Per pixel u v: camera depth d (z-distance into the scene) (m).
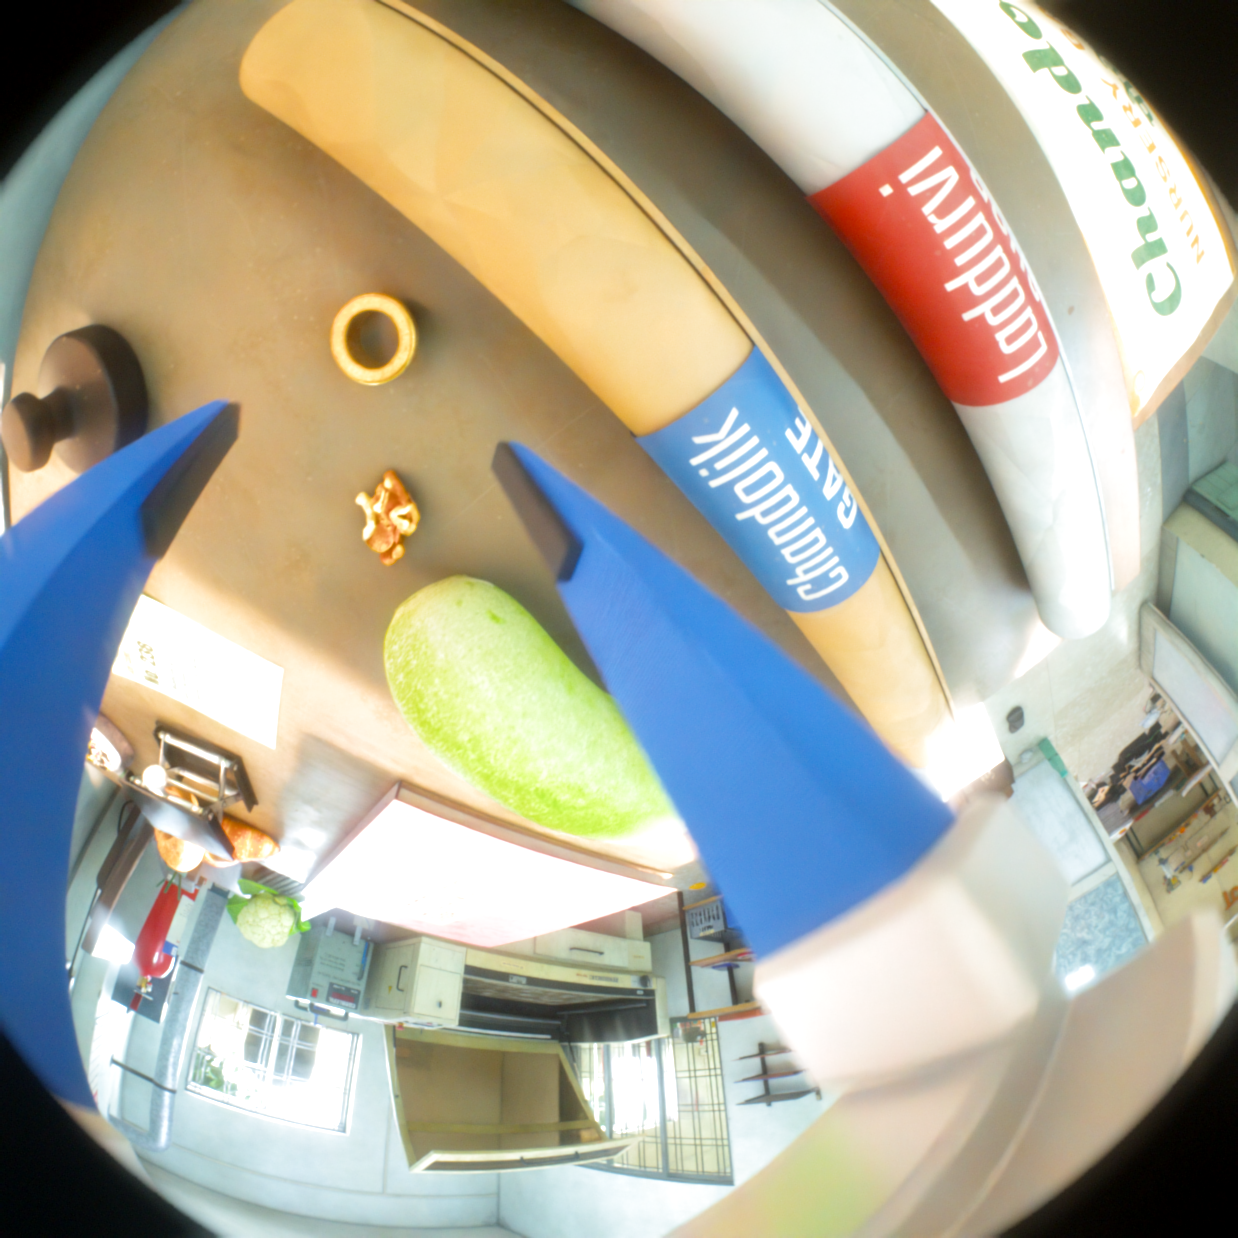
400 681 0.159
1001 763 2.061
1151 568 1.235
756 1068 1.969
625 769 0.186
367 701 0.253
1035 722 1.843
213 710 0.262
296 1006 1.635
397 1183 1.733
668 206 0.116
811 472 0.129
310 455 0.163
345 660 0.232
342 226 0.112
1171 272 0.127
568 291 0.098
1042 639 0.241
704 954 2.804
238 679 0.241
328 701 0.254
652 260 0.095
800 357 0.147
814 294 0.132
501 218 0.085
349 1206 1.305
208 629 0.217
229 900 0.821
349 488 0.173
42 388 0.099
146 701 0.261
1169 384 0.185
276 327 0.130
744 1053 2.092
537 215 0.085
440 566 0.198
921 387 0.150
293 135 0.087
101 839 0.579
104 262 0.092
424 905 0.450
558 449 0.168
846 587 0.151
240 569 0.194
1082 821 1.619
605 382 0.118
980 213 0.075
